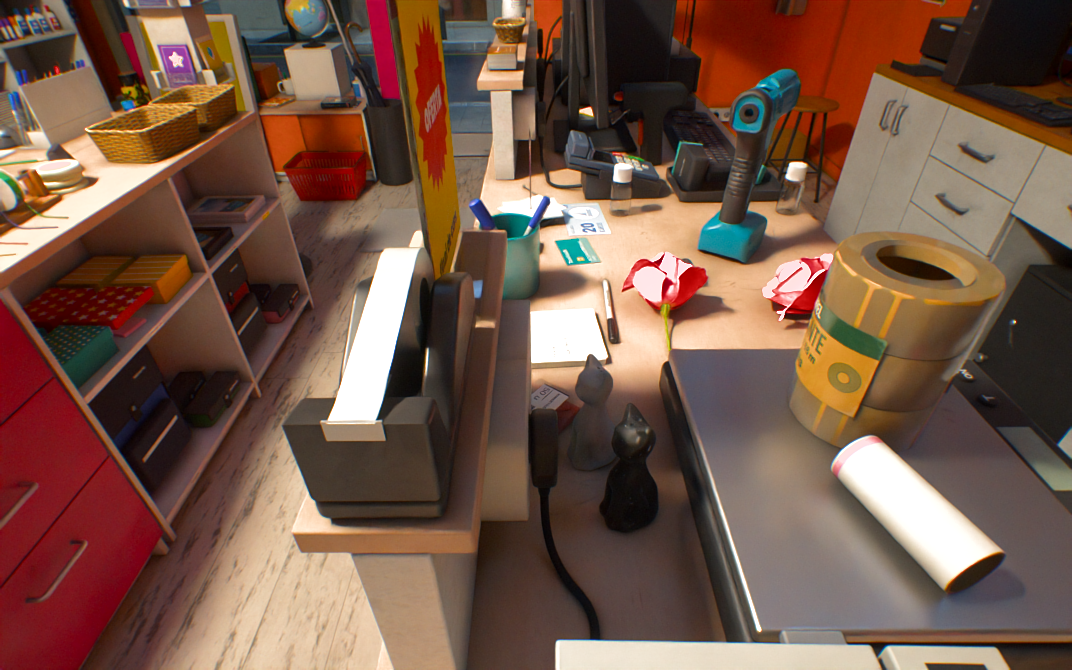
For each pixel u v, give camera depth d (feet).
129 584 4.420
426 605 0.956
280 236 7.465
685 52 5.570
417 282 0.949
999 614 1.138
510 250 2.331
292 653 4.261
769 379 1.738
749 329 2.303
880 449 1.315
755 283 2.600
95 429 4.182
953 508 1.186
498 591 1.402
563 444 1.800
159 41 6.764
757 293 2.529
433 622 0.992
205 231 6.133
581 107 5.224
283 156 11.972
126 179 4.749
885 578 1.203
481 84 3.359
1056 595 1.168
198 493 5.495
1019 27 5.992
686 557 1.471
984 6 5.923
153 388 5.171
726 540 1.297
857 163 7.963
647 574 1.434
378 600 0.947
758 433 1.553
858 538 1.283
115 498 4.282
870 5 10.778
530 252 2.379
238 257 6.637
